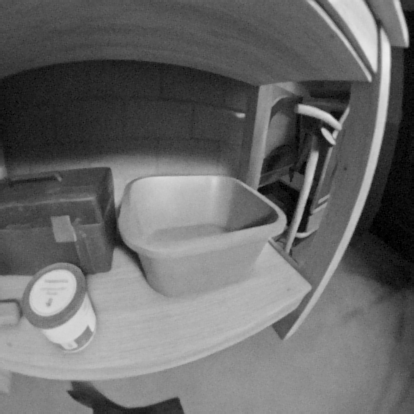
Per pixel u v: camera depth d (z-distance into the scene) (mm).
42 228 235
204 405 286
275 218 361
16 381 143
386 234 996
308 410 244
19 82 268
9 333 130
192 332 257
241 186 503
